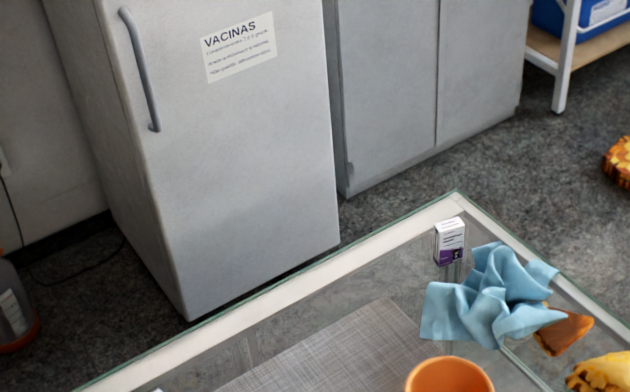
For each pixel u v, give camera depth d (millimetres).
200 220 2253
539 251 2648
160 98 1965
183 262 2303
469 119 3024
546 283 1340
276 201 2382
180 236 2243
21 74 2406
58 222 2762
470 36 2781
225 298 2485
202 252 2324
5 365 2458
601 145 3026
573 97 3262
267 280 2551
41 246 2761
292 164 2337
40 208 2692
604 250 2630
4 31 2310
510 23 2862
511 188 2885
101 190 2791
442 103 2880
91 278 2704
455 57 2796
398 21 2554
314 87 2226
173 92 1977
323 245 2613
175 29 1886
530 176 2925
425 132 2921
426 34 2656
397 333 1301
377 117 2737
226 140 2151
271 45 2066
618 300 2472
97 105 2237
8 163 2538
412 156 2953
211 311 2558
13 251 2721
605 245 2646
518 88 3090
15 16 2304
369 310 1341
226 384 1252
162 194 2128
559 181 2894
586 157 2981
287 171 2341
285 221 2450
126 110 1954
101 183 2775
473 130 3107
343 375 1248
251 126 2174
